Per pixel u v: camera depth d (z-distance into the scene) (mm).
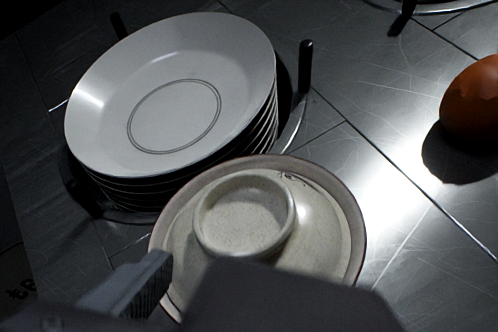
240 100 338
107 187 337
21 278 822
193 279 186
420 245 249
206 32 366
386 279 247
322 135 305
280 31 368
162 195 350
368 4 348
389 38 326
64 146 388
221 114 345
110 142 365
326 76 329
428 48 310
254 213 182
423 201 260
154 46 384
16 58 488
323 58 338
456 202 253
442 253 243
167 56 386
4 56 499
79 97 371
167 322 279
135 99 386
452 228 247
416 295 238
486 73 228
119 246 319
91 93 378
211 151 306
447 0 332
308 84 318
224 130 330
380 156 283
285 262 172
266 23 378
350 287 50
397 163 277
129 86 389
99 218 338
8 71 481
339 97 316
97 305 94
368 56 324
